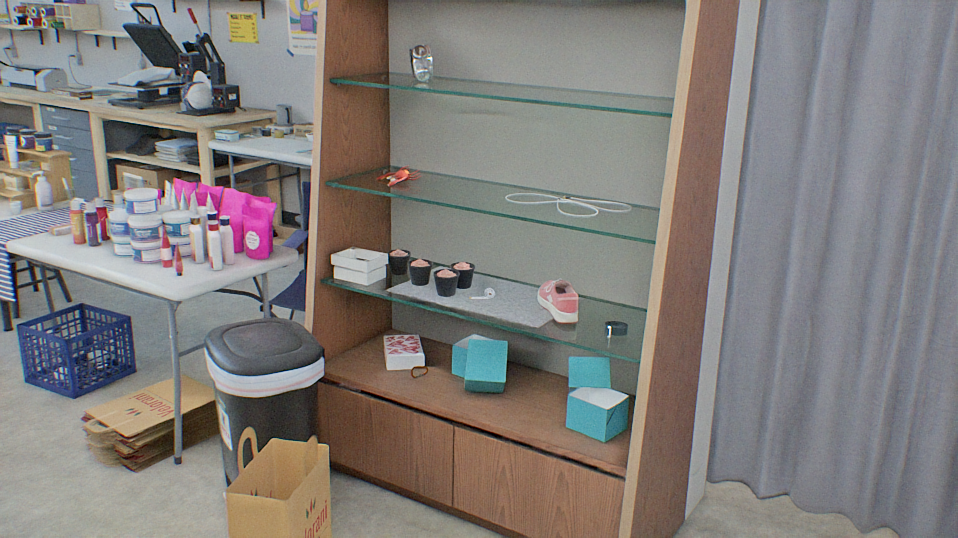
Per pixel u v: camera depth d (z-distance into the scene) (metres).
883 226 2.837
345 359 3.332
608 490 2.690
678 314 2.651
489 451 2.904
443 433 2.992
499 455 2.885
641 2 2.735
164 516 3.102
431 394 3.070
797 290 2.987
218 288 3.253
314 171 3.103
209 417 3.601
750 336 3.167
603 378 2.896
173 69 6.924
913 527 2.975
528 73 3.003
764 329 3.131
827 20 2.710
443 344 3.486
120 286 3.323
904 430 2.979
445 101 3.211
